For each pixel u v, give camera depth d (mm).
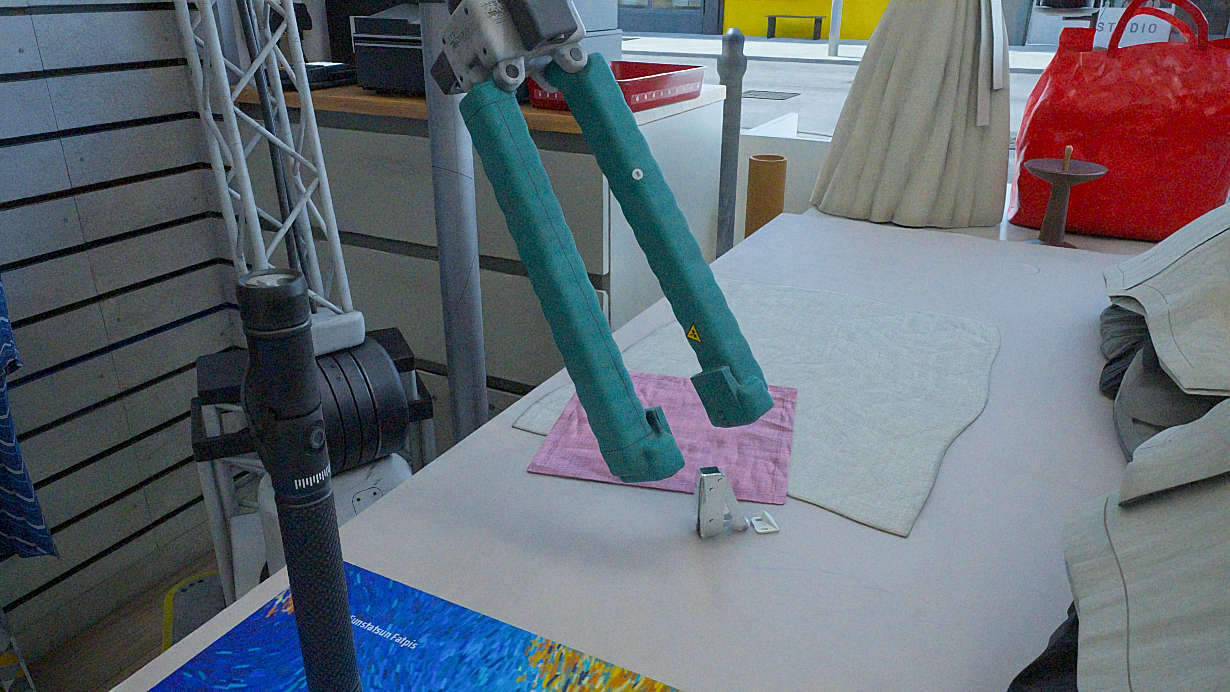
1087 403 807
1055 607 546
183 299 1784
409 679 487
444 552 595
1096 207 1401
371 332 1327
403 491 665
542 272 558
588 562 586
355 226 1573
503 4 553
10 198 1457
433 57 1033
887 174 1468
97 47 1538
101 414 1671
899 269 1174
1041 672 460
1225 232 761
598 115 597
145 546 1810
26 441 1554
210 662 498
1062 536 470
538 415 777
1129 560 413
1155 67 1338
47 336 1553
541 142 1386
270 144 963
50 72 1491
